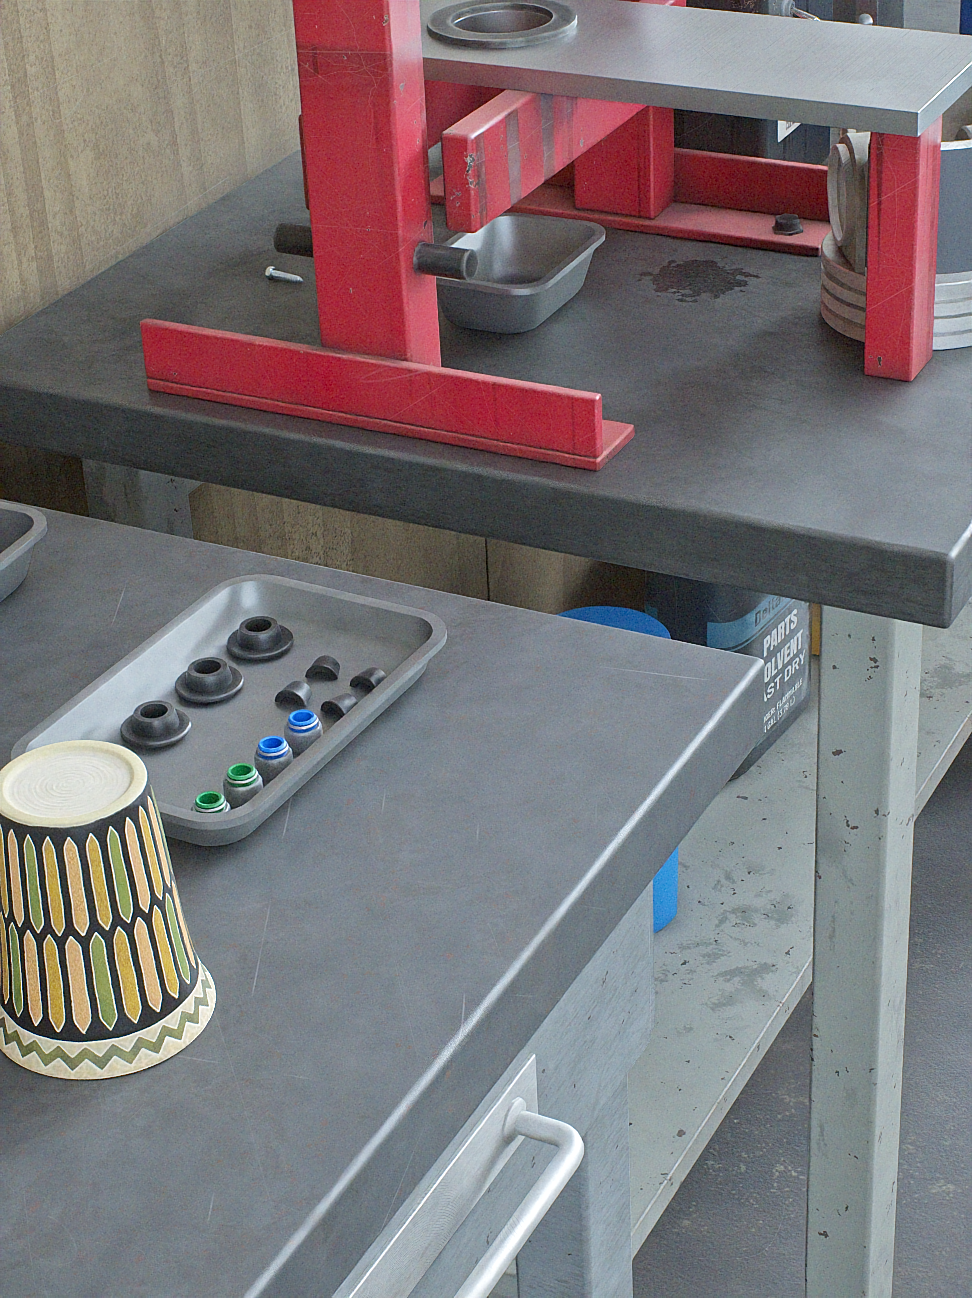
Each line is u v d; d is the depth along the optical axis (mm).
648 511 1397
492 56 1491
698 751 1183
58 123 1685
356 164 1412
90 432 1560
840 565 1356
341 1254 944
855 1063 1594
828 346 1559
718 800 2360
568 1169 1108
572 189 1792
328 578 1334
